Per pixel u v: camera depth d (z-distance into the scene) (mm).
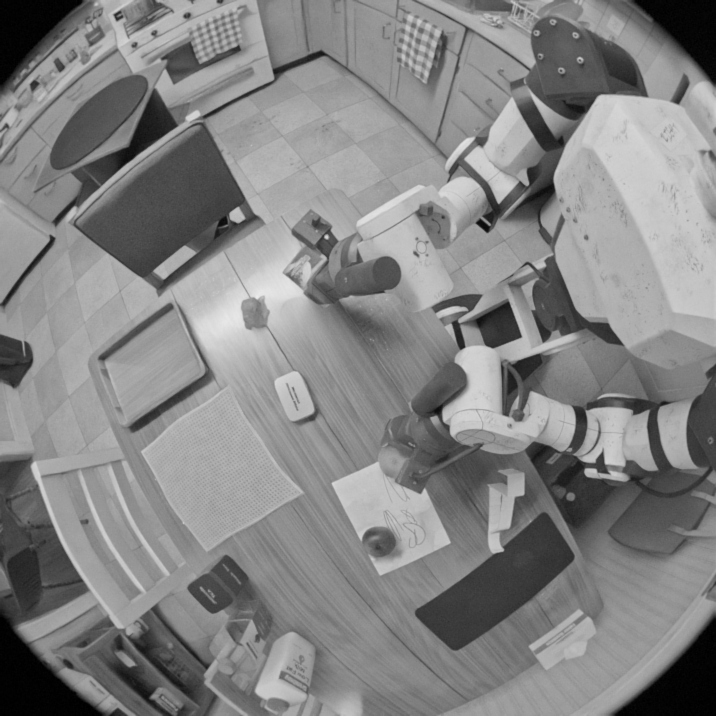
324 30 1472
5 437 1137
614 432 392
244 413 676
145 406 669
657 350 238
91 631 801
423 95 1302
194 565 618
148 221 758
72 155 835
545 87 261
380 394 683
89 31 689
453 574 619
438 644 585
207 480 652
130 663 755
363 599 612
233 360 694
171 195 745
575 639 503
